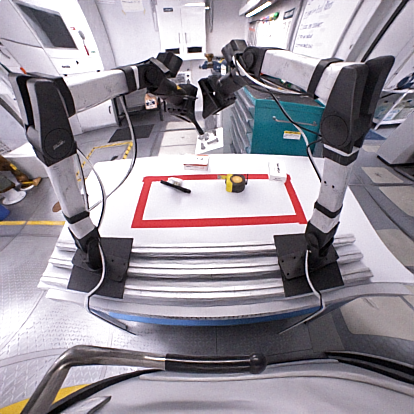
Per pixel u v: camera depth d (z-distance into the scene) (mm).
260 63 350
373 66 244
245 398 257
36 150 284
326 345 964
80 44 2135
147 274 537
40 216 1776
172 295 488
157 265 547
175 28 2183
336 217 394
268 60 335
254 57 354
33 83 223
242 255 591
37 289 1237
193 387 349
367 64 248
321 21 924
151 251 578
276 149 1143
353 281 497
